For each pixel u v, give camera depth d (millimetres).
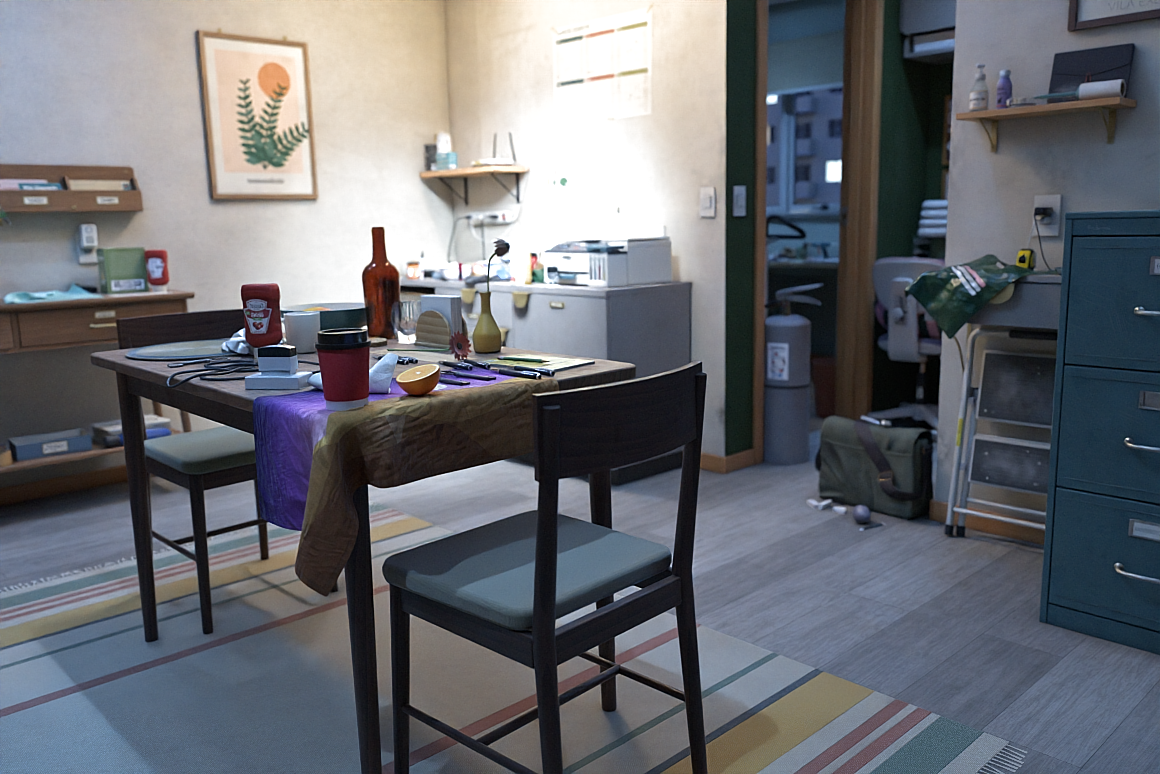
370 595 1549
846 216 4508
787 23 6441
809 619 2438
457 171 4516
